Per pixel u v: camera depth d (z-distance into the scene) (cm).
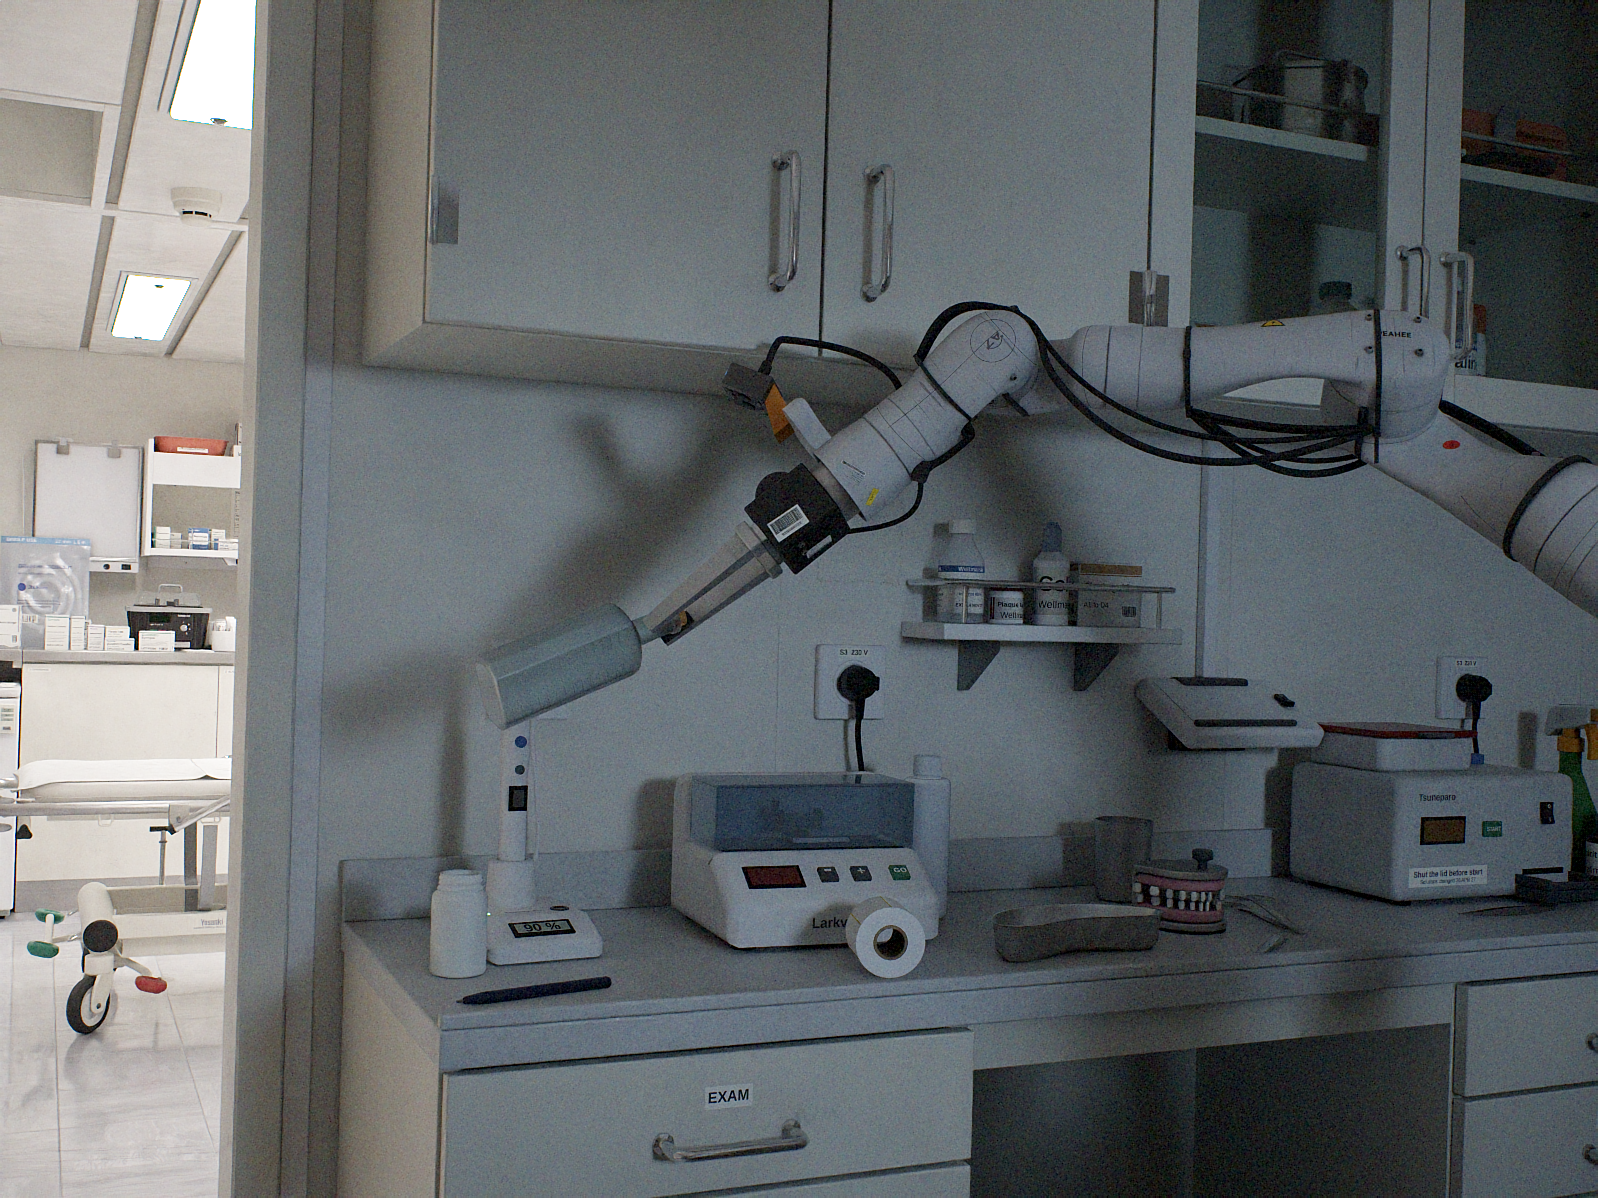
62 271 492.4
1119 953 160.9
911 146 156.9
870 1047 139.4
